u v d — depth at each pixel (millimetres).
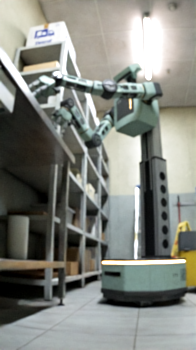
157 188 1718
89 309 1284
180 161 4452
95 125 3500
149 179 1790
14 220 1339
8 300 1407
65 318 1057
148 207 1749
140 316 1104
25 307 1244
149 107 1770
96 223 3541
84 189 2607
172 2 2627
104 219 4271
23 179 2242
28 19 2403
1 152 1494
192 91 4283
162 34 3127
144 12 2804
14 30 2115
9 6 1986
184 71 3807
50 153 1508
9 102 865
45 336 766
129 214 4332
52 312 1168
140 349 653
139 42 3293
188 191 4280
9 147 1427
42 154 1522
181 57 3517
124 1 2664
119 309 1289
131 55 3544
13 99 894
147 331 844
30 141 1356
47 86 1375
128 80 1942
